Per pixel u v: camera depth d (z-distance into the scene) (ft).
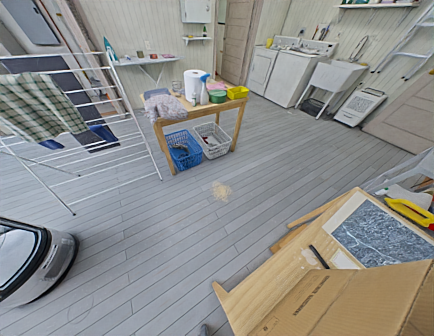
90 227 3.943
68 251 3.246
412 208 2.242
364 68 6.838
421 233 1.803
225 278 3.257
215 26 7.834
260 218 4.257
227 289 3.126
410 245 1.698
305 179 5.349
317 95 9.554
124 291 3.057
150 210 4.333
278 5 8.766
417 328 0.843
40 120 2.357
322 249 1.647
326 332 0.737
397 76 6.469
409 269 0.719
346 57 7.696
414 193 2.431
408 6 5.376
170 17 6.702
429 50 5.593
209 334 2.677
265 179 5.295
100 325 2.716
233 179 5.252
